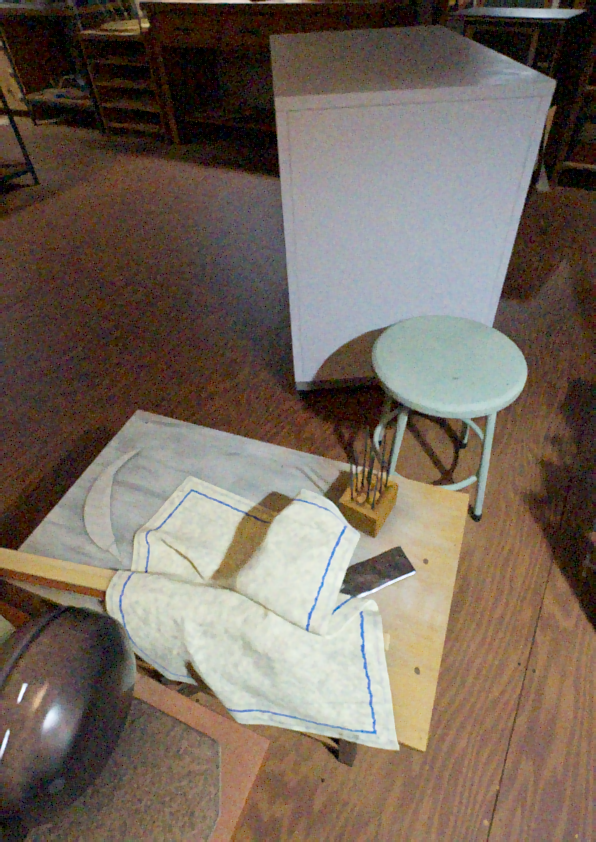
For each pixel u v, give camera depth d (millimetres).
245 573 674
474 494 1420
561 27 2594
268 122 3611
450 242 1294
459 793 929
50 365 1934
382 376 1105
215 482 904
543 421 1616
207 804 277
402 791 935
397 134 1102
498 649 1113
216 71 4047
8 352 2009
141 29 3476
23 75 4484
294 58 1362
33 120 4574
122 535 830
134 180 3415
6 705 237
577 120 3080
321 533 695
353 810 917
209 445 970
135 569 780
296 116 1063
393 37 1568
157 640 692
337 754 981
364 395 1738
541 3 6490
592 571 1237
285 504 864
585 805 910
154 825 272
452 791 932
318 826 902
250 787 293
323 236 1260
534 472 1468
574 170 3239
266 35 3100
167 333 2058
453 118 1087
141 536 810
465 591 1214
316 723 645
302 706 636
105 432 1657
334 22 2867
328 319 1438
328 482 894
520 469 1478
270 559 675
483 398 1036
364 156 1130
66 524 850
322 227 1243
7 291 2371
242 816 291
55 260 2586
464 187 1195
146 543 806
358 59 1314
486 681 1066
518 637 1130
